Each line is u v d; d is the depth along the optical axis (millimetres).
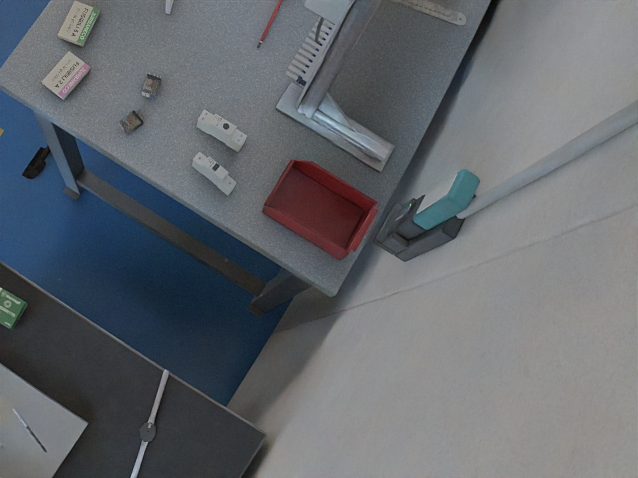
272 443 1248
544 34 1035
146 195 2341
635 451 332
